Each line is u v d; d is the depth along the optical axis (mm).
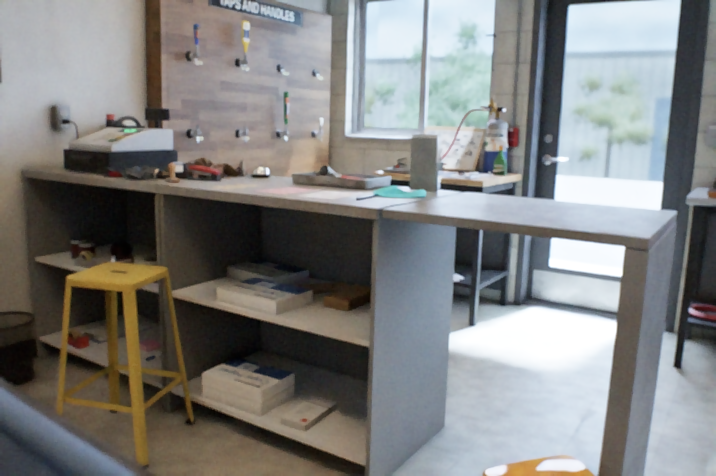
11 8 2754
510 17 3981
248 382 2345
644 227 1587
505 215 1737
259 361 2827
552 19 3984
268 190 2212
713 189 3155
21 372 2857
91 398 2628
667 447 2330
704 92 3432
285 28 4166
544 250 4226
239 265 2703
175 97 3458
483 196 2209
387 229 1895
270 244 2840
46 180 2981
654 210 1949
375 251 1861
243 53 3864
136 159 2795
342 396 2485
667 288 1925
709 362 3222
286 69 4227
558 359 3234
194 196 2248
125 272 2193
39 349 3050
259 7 3931
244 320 2842
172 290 2458
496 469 1555
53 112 2982
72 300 3178
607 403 1530
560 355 3293
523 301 4260
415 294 2111
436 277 2240
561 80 4010
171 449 2240
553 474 1527
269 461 2183
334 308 2277
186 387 2391
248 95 3948
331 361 2736
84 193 3166
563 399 2749
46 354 3086
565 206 1984
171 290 2454
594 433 2438
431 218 1732
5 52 2758
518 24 3937
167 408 2526
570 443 2357
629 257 1456
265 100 4088
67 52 3014
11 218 2880
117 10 3219
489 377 2981
